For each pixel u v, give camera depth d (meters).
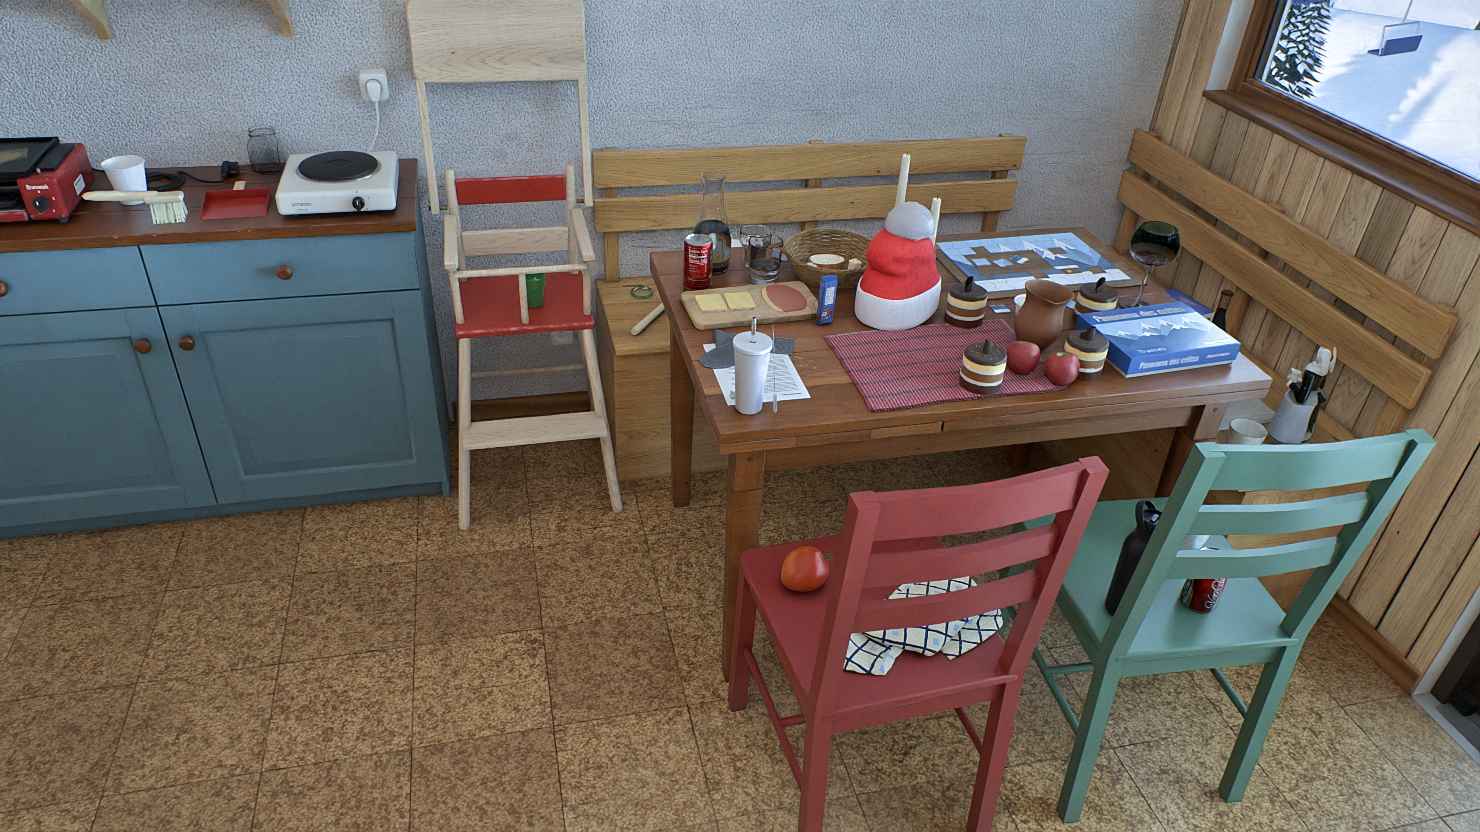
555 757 2.184
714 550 2.754
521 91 2.690
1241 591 2.042
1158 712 2.360
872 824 2.084
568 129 2.774
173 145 2.567
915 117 2.990
